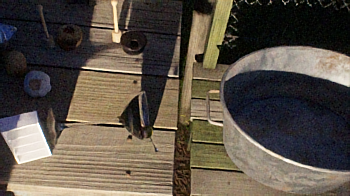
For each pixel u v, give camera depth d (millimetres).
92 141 632
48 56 746
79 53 759
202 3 1124
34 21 812
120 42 756
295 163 765
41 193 637
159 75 744
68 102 679
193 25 1212
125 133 648
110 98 694
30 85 650
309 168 763
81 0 856
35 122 529
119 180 591
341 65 1007
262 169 887
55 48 761
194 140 1046
